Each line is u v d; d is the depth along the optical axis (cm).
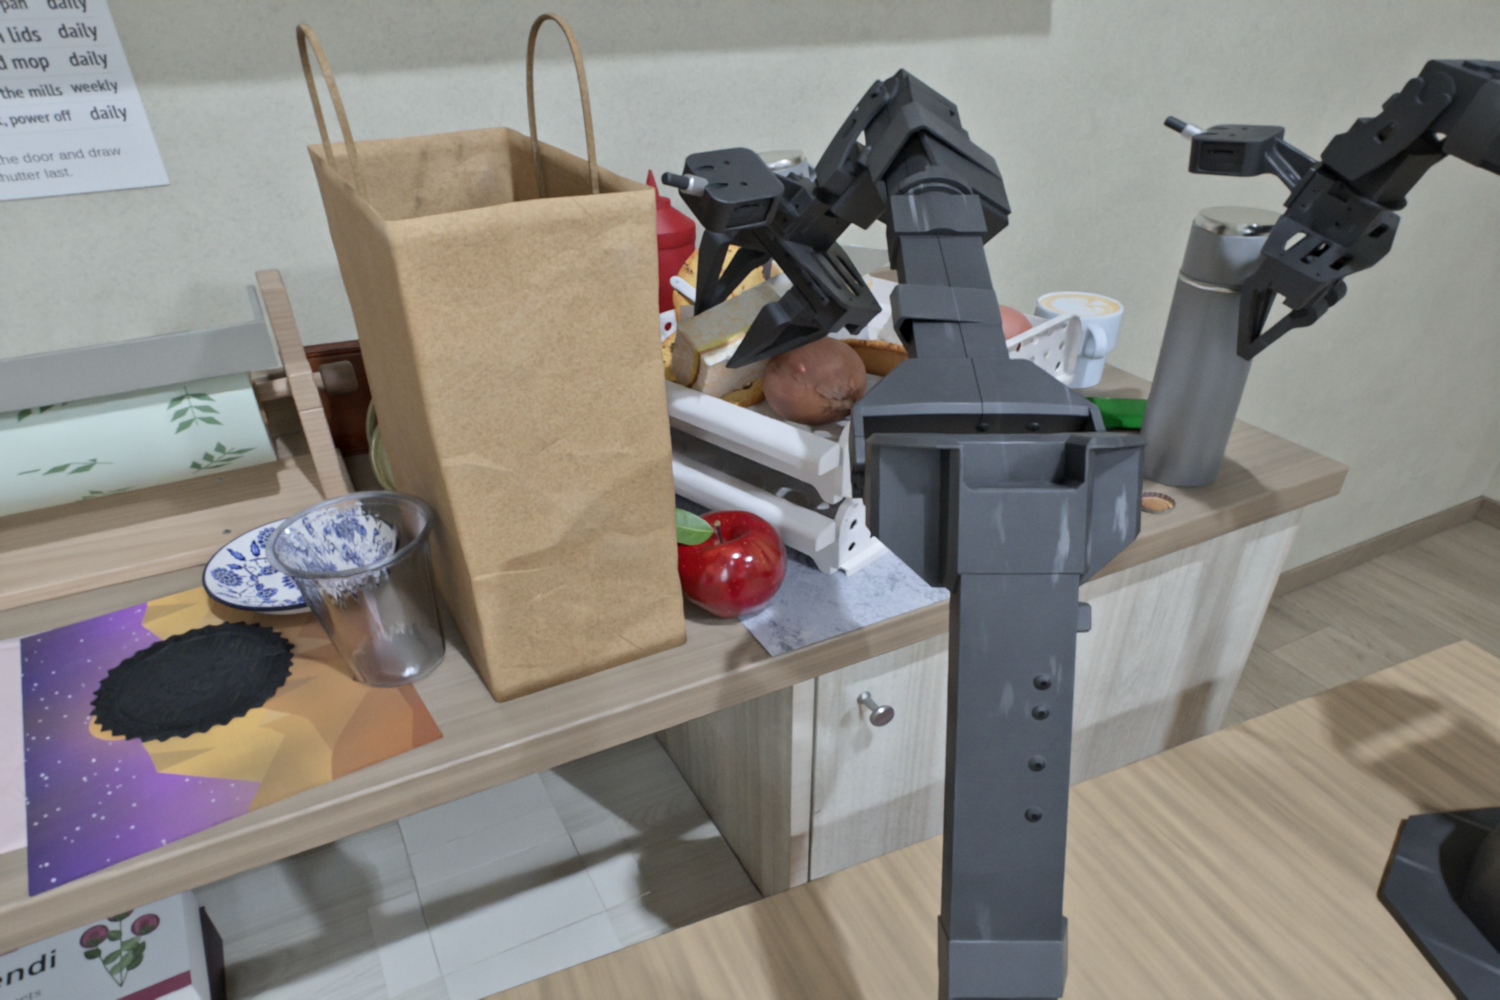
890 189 52.6
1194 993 56.3
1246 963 57.9
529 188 64.8
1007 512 32.5
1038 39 110.8
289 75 79.8
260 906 90.3
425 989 82.7
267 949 86.3
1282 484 81.6
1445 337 187.7
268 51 78.3
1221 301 72.0
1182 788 70.3
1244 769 71.8
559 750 57.9
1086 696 88.9
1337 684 184.6
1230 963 57.9
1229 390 76.2
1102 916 61.0
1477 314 188.7
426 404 47.3
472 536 52.4
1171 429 79.1
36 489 67.0
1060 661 33.2
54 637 65.0
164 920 76.9
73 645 64.2
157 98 76.5
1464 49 145.8
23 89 72.4
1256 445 88.1
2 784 53.5
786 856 81.3
